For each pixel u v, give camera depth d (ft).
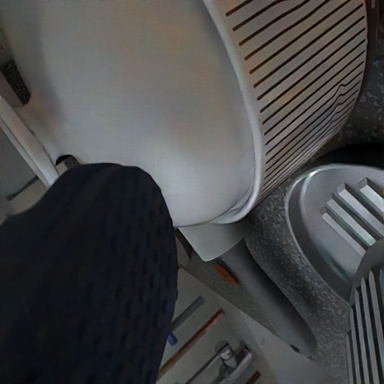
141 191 0.203
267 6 0.241
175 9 0.229
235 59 0.235
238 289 1.466
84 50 0.248
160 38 0.230
